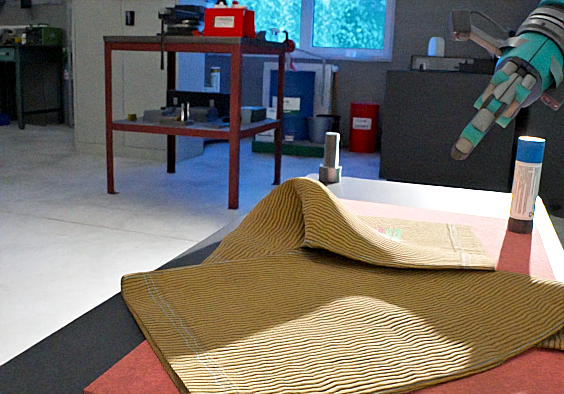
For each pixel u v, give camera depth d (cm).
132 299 38.4
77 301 182.3
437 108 333.0
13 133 553.3
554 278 45.1
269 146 482.3
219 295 39.0
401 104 339.4
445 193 75.4
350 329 34.7
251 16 294.3
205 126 302.6
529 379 30.0
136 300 38.3
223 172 396.1
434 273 42.6
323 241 45.0
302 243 50.3
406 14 501.5
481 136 48.2
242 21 280.1
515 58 49.0
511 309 36.5
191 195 327.9
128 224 267.8
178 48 292.0
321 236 45.3
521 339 33.3
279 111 355.8
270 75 500.1
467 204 69.8
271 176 388.7
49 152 452.3
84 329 34.6
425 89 332.9
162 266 45.6
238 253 45.2
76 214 280.8
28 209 286.3
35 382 28.6
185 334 33.3
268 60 552.2
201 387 27.3
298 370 29.9
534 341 33.1
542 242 54.6
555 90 51.0
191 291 39.5
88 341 33.1
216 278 41.1
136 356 31.2
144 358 31.1
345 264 45.1
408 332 34.4
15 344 152.8
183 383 27.6
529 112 306.4
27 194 316.5
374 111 494.6
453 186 352.1
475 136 48.3
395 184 79.8
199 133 298.3
